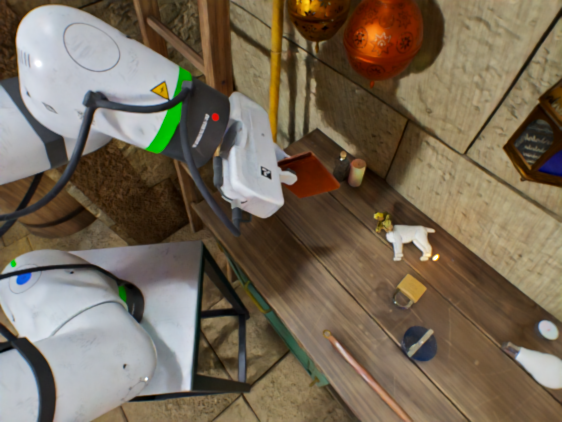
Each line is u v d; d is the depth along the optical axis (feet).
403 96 2.130
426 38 1.757
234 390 3.343
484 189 2.030
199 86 1.129
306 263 2.443
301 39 2.640
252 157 1.315
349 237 2.549
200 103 1.105
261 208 1.248
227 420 4.212
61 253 1.758
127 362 1.431
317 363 2.074
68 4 2.683
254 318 4.902
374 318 2.214
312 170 1.540
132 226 4.953
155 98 1.007
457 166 2.100
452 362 2.049
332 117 2.924
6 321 5.003
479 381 1.987
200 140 1.138
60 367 1.192
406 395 1.960
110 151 3.842
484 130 1.845
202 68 2.442
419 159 2.344
